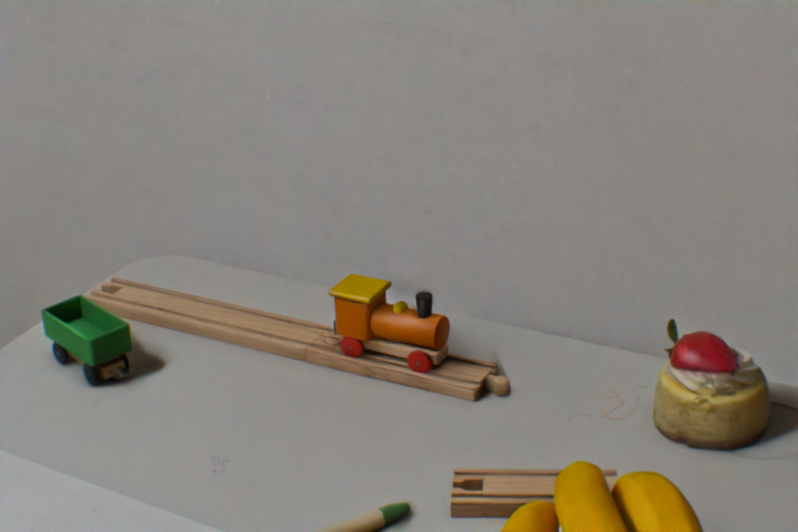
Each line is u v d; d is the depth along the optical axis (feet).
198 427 3.873
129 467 3.731
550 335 4.196
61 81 4.803
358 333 4.029
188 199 4.743
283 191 4.557
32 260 5.173
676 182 3.944
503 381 3.920
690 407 3.657
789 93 3.713
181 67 4.558
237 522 3.515
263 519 3.521
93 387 4.068
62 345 4.106
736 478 3.575
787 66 3.690
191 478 3.678
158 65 4.596
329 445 3.774
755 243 3.906
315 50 4.311
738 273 3.961
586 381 3.979
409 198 4.354
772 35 3.678
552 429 3.791
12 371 4.161
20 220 5.127
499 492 3.500
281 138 4.485
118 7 4.583
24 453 3.806
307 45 4.317
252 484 3.644
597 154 4.020
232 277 4.587
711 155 3.870
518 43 4.004
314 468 3.691
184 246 4.826
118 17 4.598
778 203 3.835
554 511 3.186
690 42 3.782
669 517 2.946
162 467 3.724
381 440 3.783
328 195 4.484
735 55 3.740
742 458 3.644
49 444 3.837
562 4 3.904
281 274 4.683
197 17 4.460
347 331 4.044
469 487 3.560
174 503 3.592
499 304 4.348
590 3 3.867
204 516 3.541
